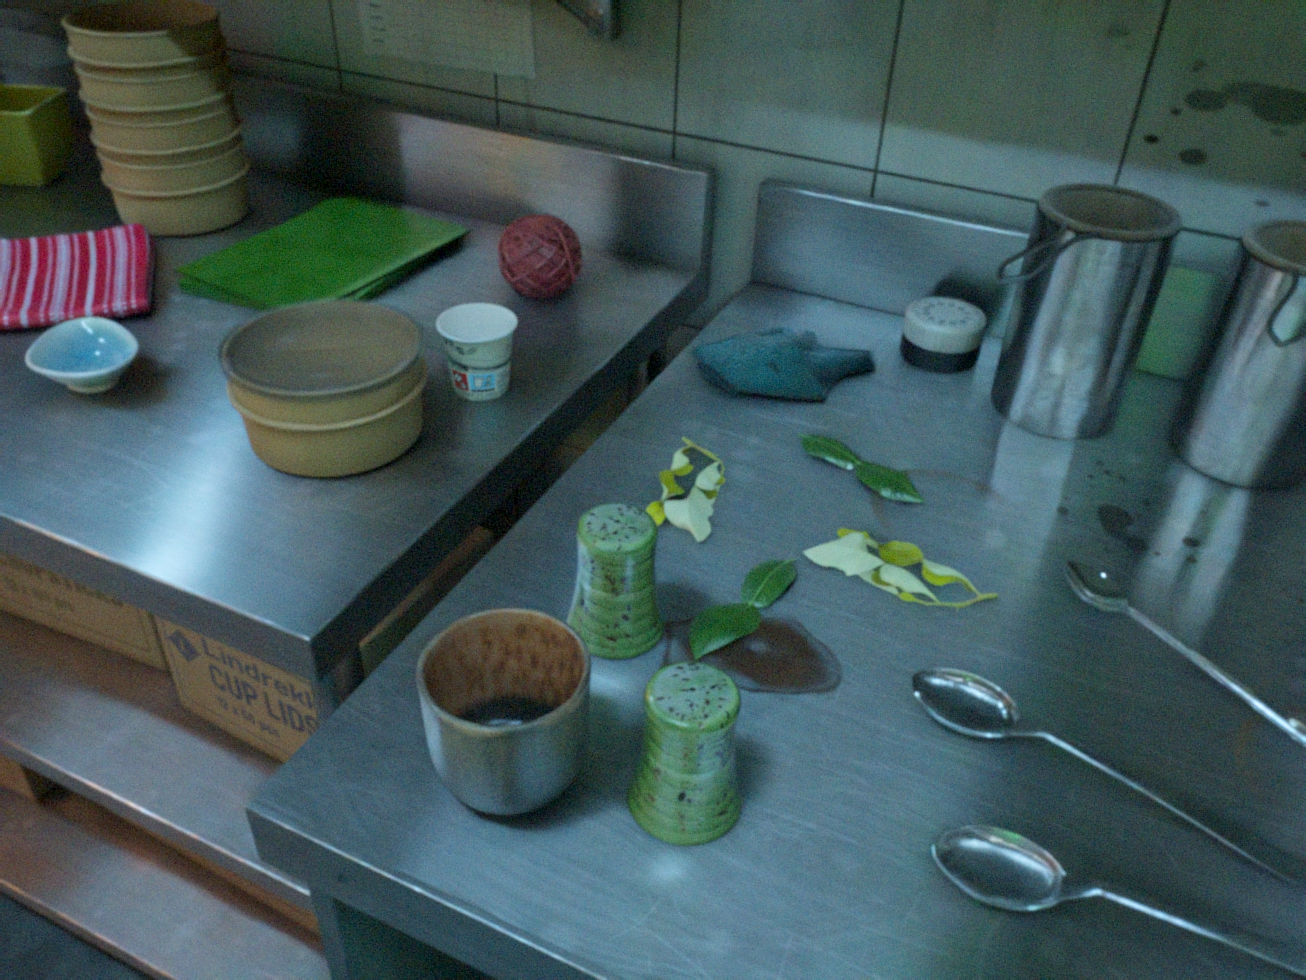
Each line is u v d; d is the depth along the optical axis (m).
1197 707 0.641
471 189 1.164
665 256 1.102
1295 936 0.523
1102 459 0.846
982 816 0.574
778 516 0.776
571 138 1.115
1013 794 0.586
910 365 0.955
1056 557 0.748
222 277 1.023
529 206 1.143
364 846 0.548
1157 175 0.896
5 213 1.158
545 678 0.592
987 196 0.964
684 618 0.688
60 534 0.736
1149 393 0.929
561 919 0.519
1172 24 0.836
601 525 0.629
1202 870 0.551
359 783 0.579
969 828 0.554
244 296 0.996
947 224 0.964
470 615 0.567
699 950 0.508
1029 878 0.542
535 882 0.534
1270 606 0.714
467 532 0.806
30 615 1.202
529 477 1.400
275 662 0.694
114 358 0.898
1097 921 0.527
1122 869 0.551
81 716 1.104
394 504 0.774
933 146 0.962
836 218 1.006
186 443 0.827
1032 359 0.845
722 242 1.102
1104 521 0.781
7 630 1.198
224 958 1.252
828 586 0.717
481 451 0.830
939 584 0.719
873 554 0.745
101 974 1.410
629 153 1.072
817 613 0.696
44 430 0.835
